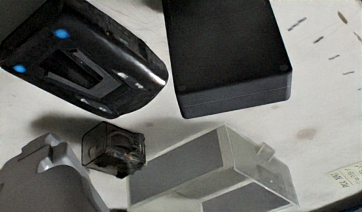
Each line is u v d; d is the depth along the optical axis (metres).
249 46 0.251
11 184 0.143
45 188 0.115
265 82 0.241
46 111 0.396
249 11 0.266
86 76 0.312
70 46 0.290
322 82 0.406
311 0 0.320
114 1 0.300
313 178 0.588
